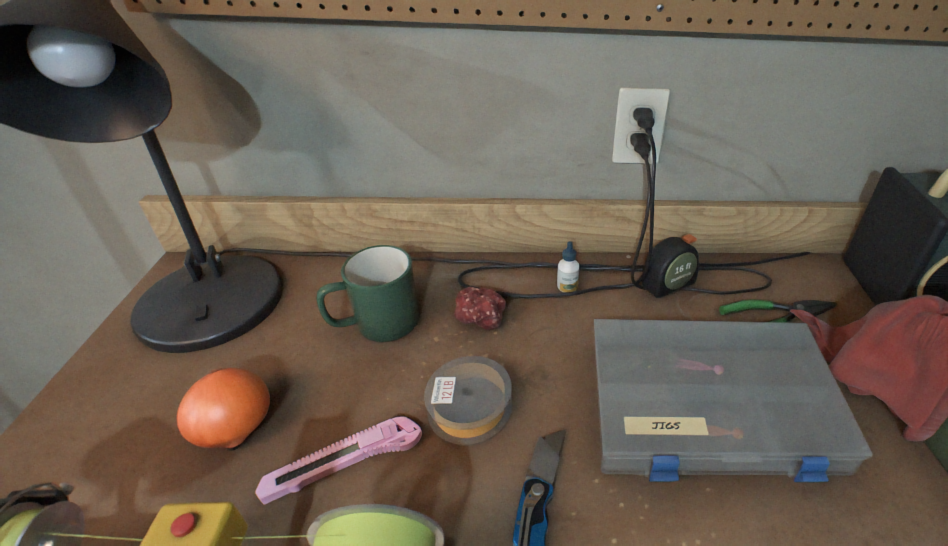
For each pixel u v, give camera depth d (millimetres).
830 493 536
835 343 686
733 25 642
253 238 775
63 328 909
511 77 690
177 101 682
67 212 772
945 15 649
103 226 790
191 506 333
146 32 630
